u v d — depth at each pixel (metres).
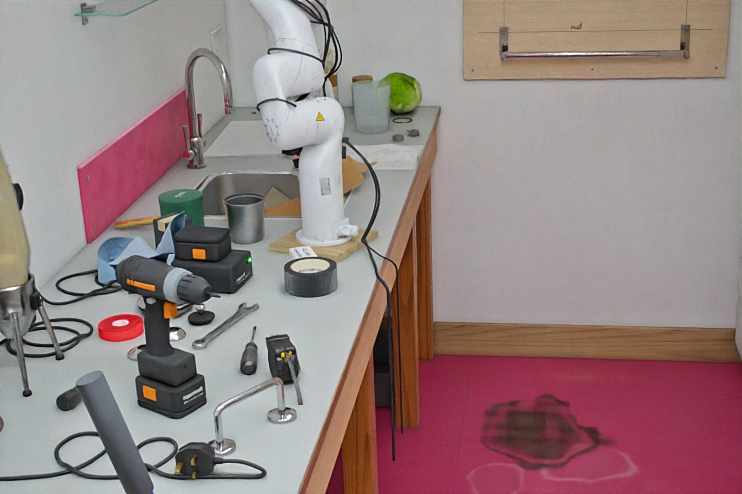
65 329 2.214
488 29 3.697
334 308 2.266
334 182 2.525
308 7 2.489
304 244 2.563
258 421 1.848
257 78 2.443
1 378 2.032
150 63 3.098
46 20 2.446
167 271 1.804
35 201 2.407
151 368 1.875
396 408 3.613
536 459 3.431
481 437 3.565
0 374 2.048
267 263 2.514
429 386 3.899
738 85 3.664
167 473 1.697
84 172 2.632
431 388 3.885
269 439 1.793
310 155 2.510
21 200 2.271
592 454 3.445
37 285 2.423
